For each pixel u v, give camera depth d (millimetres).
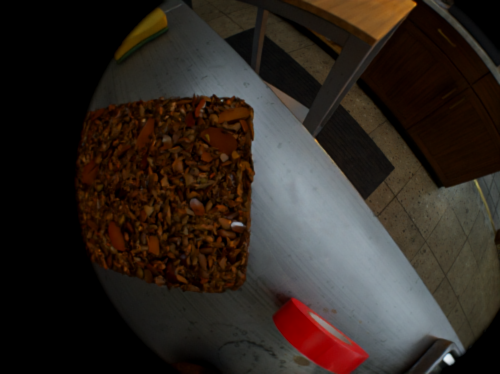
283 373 134
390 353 162
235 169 112
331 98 364
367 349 159
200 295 139
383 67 1092
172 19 187
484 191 1573
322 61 1363
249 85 190
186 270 92
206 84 179
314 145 192
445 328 185
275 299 154
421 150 1276
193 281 91
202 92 177
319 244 174
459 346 185
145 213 91
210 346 126
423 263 1210
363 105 1351
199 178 104
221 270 96
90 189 79
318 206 181
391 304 176
